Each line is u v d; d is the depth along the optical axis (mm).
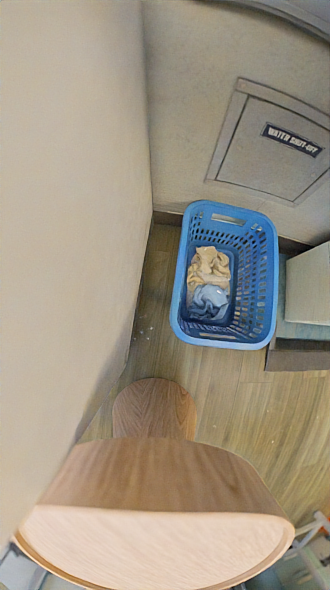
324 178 316
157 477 149
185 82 212
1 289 74
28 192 81
